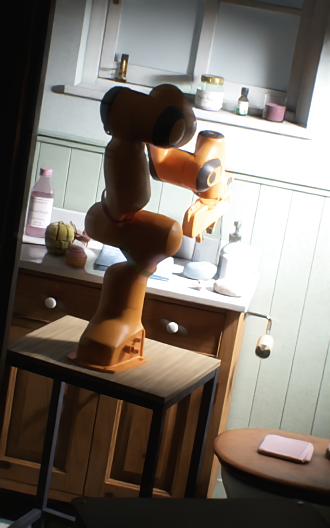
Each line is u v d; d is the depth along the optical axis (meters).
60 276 4.219
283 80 4.519
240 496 3.981
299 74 4.491
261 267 4.490
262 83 4.532
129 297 3.768
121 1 4.487
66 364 3.728
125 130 3.555
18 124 2.015
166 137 3.511
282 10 4.457
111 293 3.771
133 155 3.539
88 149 4.481
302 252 4.459
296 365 4.547
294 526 2.608
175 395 3.682
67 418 4.329
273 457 4.025
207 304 4.150
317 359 4.532
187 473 4.302
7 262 2.105
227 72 4.540
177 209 4.488
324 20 4.387
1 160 2.011
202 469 4.292
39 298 4.247
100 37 4.504
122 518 2.523
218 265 4.376
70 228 4.296
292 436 4.199
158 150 3.863
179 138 3.541
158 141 3.521
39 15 2.010
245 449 4.048
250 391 4.590
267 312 4.521
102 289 3.801
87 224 3.764
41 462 4.202
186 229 4.023
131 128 3.543
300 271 4.474
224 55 4.529
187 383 3.744
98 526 2.478
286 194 4.424
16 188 2.078
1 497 4.577
